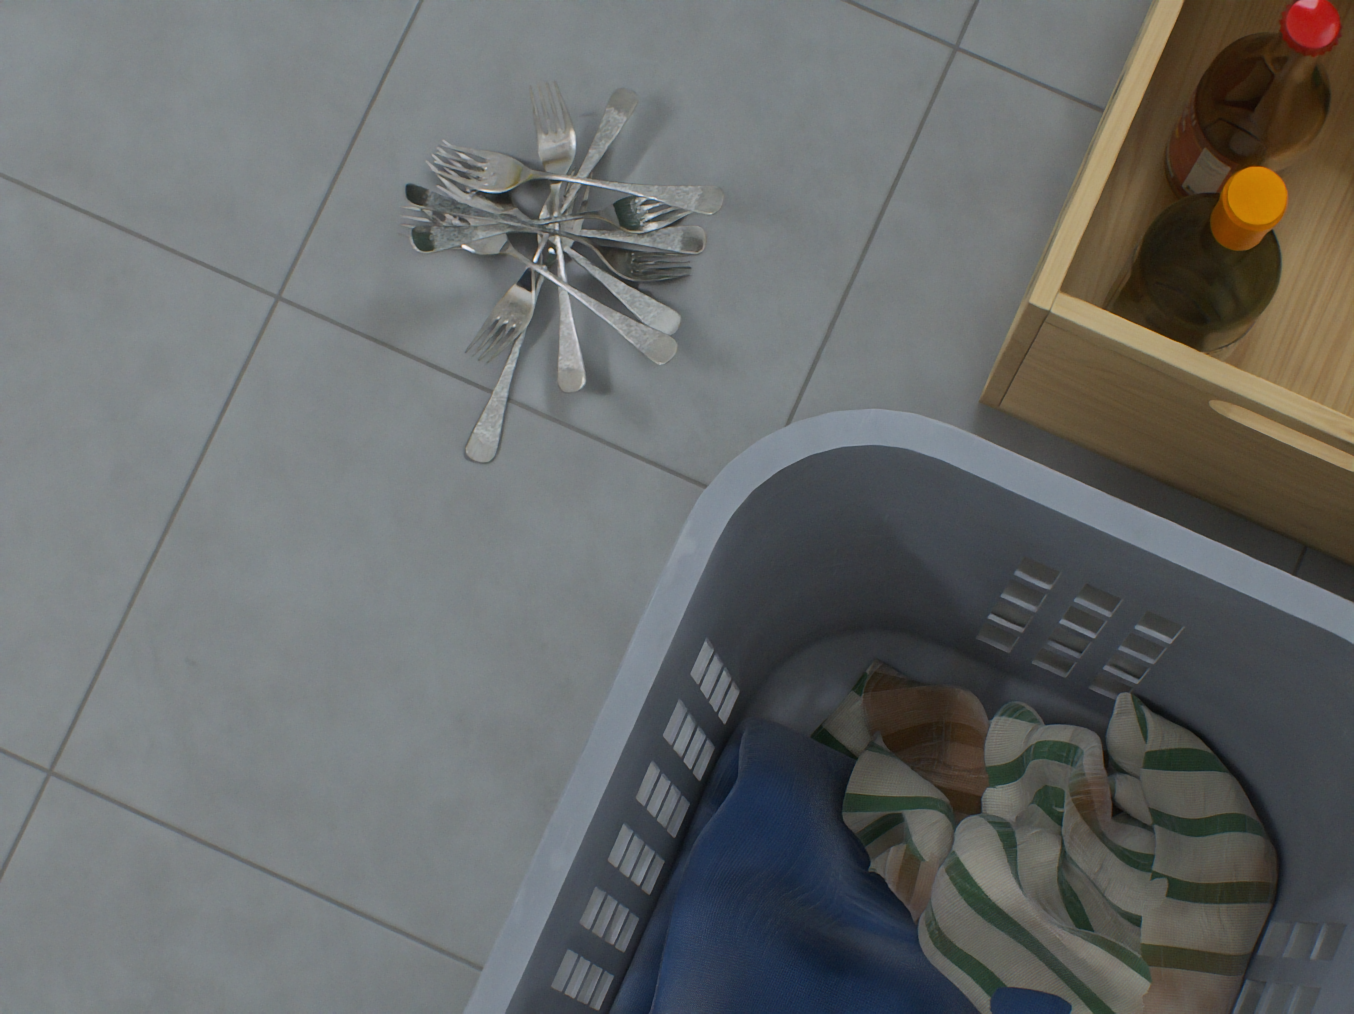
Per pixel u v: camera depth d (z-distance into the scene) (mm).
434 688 1755
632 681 1485
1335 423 1542
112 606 1761
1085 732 1689
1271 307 1791
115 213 1801
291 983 1725
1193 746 1686
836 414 1509
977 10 1828
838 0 1828
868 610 1732
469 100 1815
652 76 1819
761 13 1826
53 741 1747
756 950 1696
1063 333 1577
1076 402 1694
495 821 1742
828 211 1806
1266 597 1496
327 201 1803
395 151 1809
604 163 1809
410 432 1780
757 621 1663
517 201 1805
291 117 1812
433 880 1736
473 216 1739
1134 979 1629
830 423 1508
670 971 1654
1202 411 1602
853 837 1706
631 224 1794
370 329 1790
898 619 1743
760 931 1693
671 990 1656
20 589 1762
